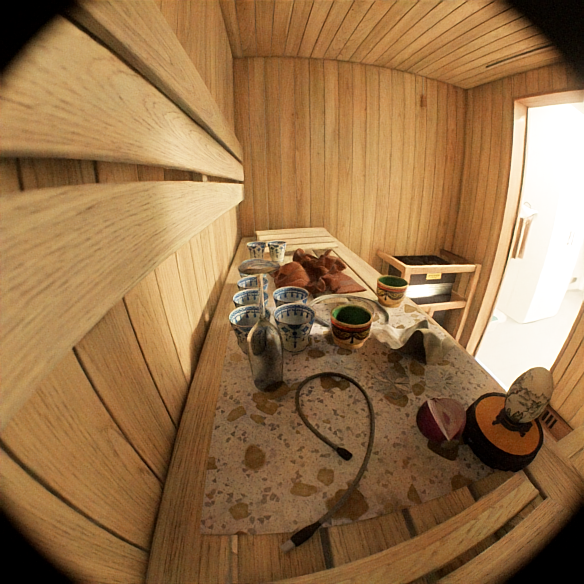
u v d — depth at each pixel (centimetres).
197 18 39.7
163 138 23.8
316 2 62.7
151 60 17.5
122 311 23.4
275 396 39.1
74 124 10.0
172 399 33.9
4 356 6.4
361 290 76.5
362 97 125.9
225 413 35.7
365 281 85.0
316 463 28.0
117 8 9.8
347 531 19.8
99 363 18.5
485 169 128.3
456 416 26.9
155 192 22.9
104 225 14.5
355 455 28.7
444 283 153.1
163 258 25.3
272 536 19.6
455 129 136.3
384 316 62.0
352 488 23.9
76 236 11.6
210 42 55.8
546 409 88.7
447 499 21.1
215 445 30.3
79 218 11.8
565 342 82.8
